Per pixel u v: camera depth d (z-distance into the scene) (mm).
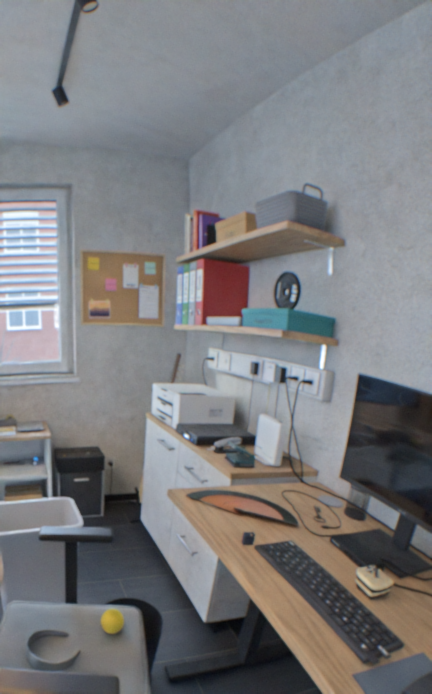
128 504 2991
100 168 2031
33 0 698
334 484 1336
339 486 1308
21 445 2767
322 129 930
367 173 824
